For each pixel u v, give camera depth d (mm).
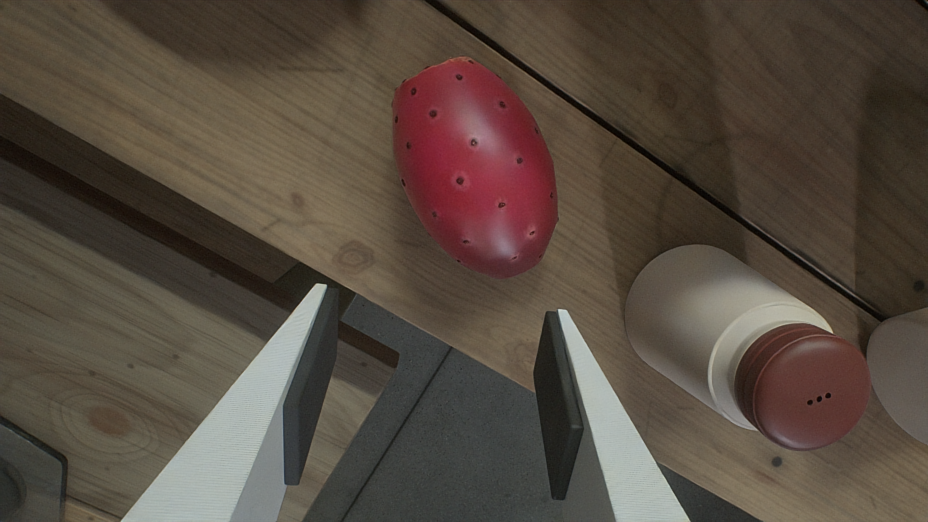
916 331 279
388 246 279
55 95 249
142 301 331
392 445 1223
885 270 311
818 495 340
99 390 340
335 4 253
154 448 352
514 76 268
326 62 257
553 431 100
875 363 310
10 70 245
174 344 339
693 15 271
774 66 280
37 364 333
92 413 343
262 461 76
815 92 285
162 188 851
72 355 334
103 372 338
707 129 283
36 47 244
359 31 256
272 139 262
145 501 65
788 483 335
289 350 92
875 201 302
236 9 249
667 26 270
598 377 99
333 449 365
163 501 65
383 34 257
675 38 272
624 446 85
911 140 296
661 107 278
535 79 270
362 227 275
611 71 272
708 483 329
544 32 265
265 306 340
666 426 318
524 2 261
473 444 1243
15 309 325
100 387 340
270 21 251
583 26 266
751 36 276
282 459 88
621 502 76
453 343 293
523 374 302
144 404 345
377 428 1210
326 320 102
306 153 265
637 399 312
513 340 297
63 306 327
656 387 312
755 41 276
